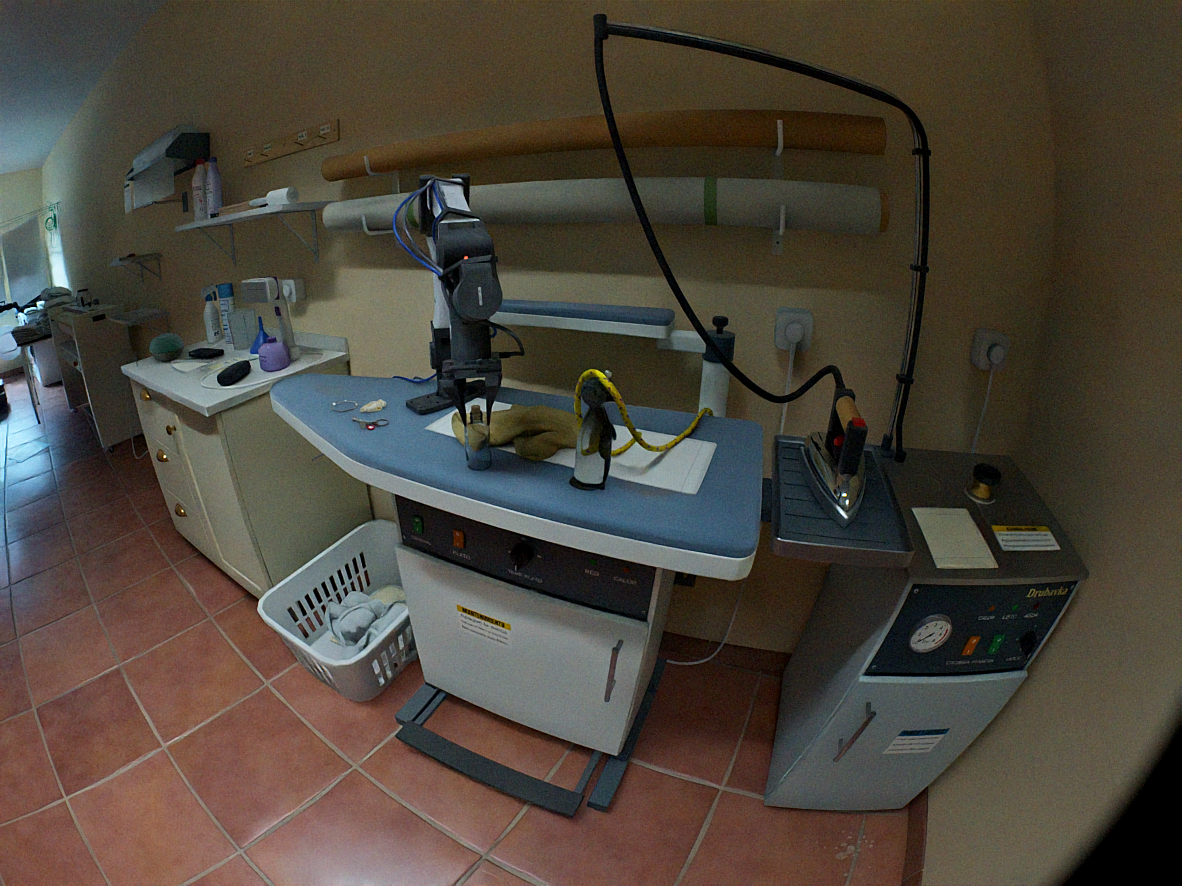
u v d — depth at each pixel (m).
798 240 0.868
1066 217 0.478
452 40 1.122
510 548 0.829
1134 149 0.214
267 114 1.531
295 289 1.576
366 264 1.446
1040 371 0.598
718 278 0.973
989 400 0.695
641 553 0.575
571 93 1.021
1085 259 0.423
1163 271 0.187
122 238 2.549
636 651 0.731
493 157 1.093
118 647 1.093
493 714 1.084
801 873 0.439
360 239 1.434
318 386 1.127
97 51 2.049
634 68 0.937
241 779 0.770
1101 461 0.337
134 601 1.335
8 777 0.379
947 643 0.430
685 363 1.053
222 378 1.241
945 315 0.729
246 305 1.844
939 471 0.674
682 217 0.886
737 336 0.981
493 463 0.752
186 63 1.771
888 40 0.646
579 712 0.846
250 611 1.420
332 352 1.574
